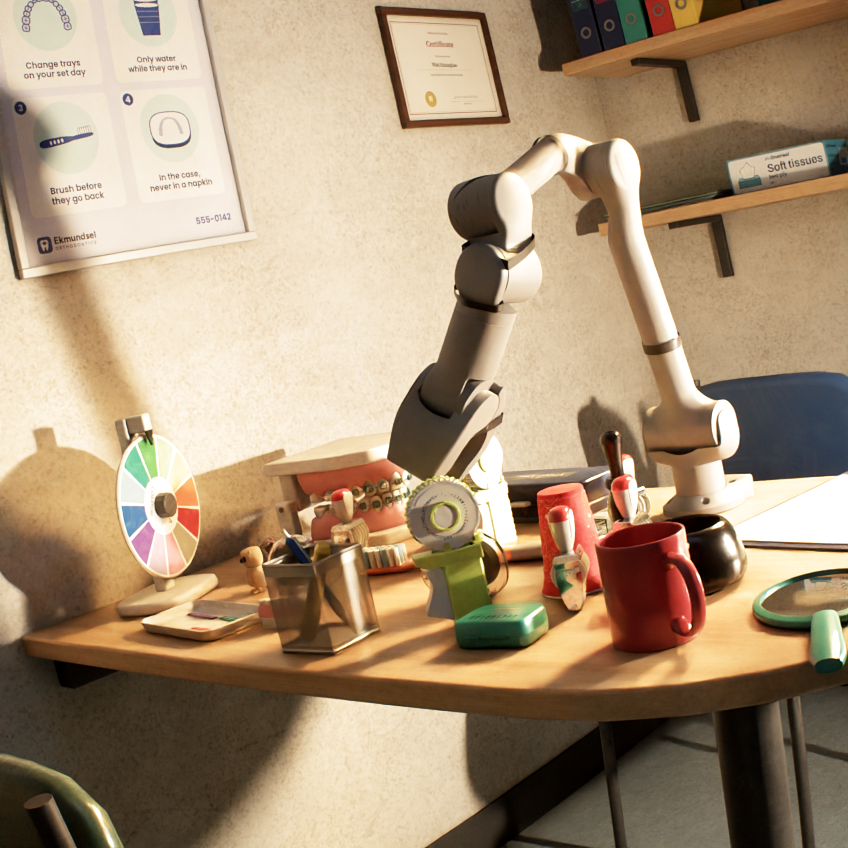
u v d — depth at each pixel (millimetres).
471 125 2415
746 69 2508
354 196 2161
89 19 1763
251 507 1934
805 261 2527
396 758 2116
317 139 2106
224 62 1964
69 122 1729
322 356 2074
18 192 1660
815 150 2258
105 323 1762
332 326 2096
